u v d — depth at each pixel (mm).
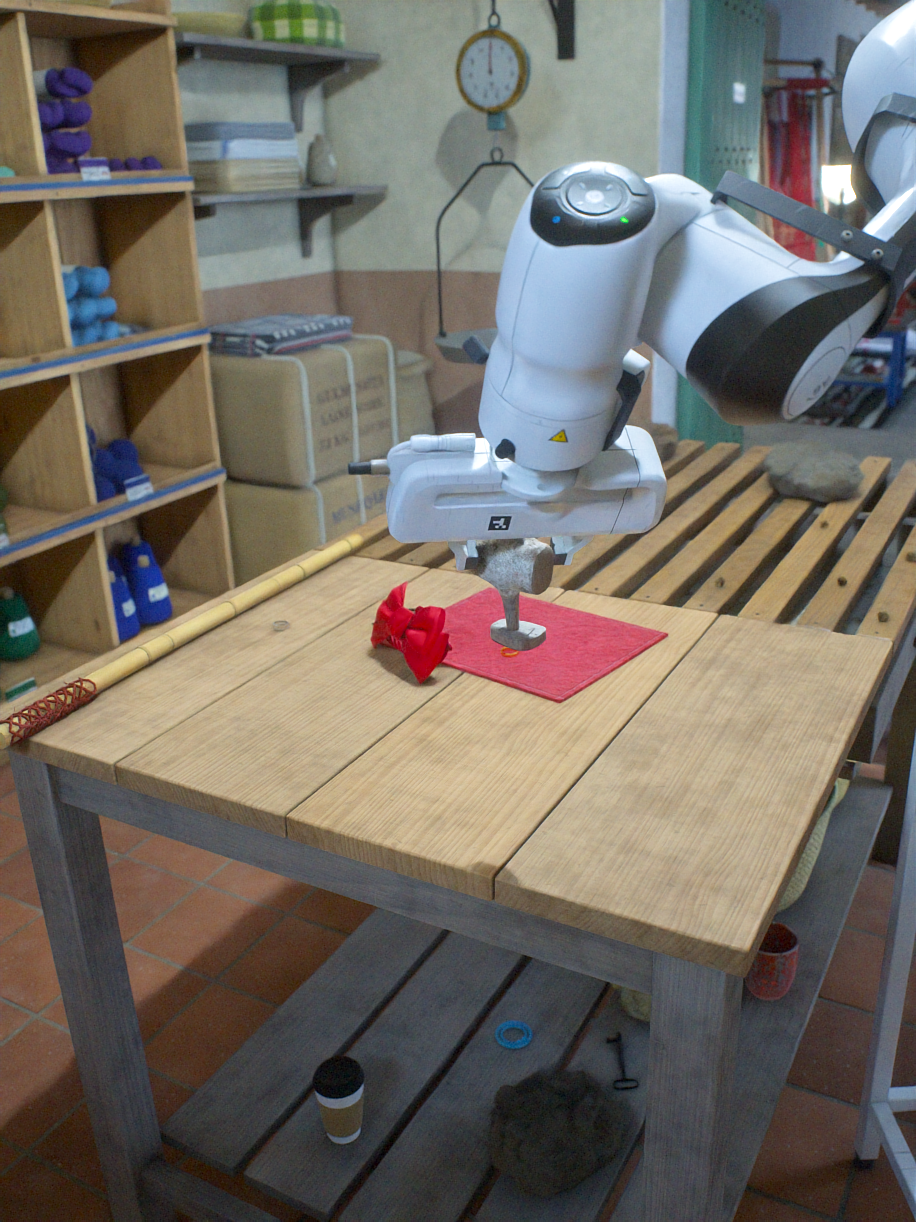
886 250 652
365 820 982
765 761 1054
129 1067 1377
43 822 1222
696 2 3472
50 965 2057
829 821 2099
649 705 1170
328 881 1041
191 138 3222
